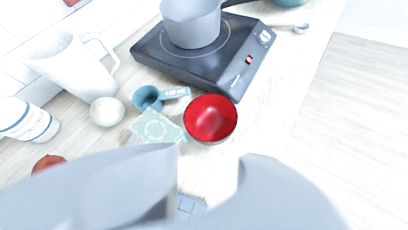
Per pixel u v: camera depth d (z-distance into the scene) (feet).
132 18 1.863
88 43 1.596
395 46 5.325
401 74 4.771
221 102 1.162
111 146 1.233
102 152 0.209
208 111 1.230
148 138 1.013
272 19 1.825
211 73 1.252
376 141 3.904
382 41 5.441
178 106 1.358
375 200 3.331
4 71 1.208
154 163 0.242
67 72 1.092
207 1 1.470
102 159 0.182
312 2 1.914
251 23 1.517
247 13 1.929
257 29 1.503
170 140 0.992
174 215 0.350
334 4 1.854
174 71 1.374
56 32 1.147
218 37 1.461
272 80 1.399
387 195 3.354
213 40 1.418
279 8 1.918
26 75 1.319
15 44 1.196
